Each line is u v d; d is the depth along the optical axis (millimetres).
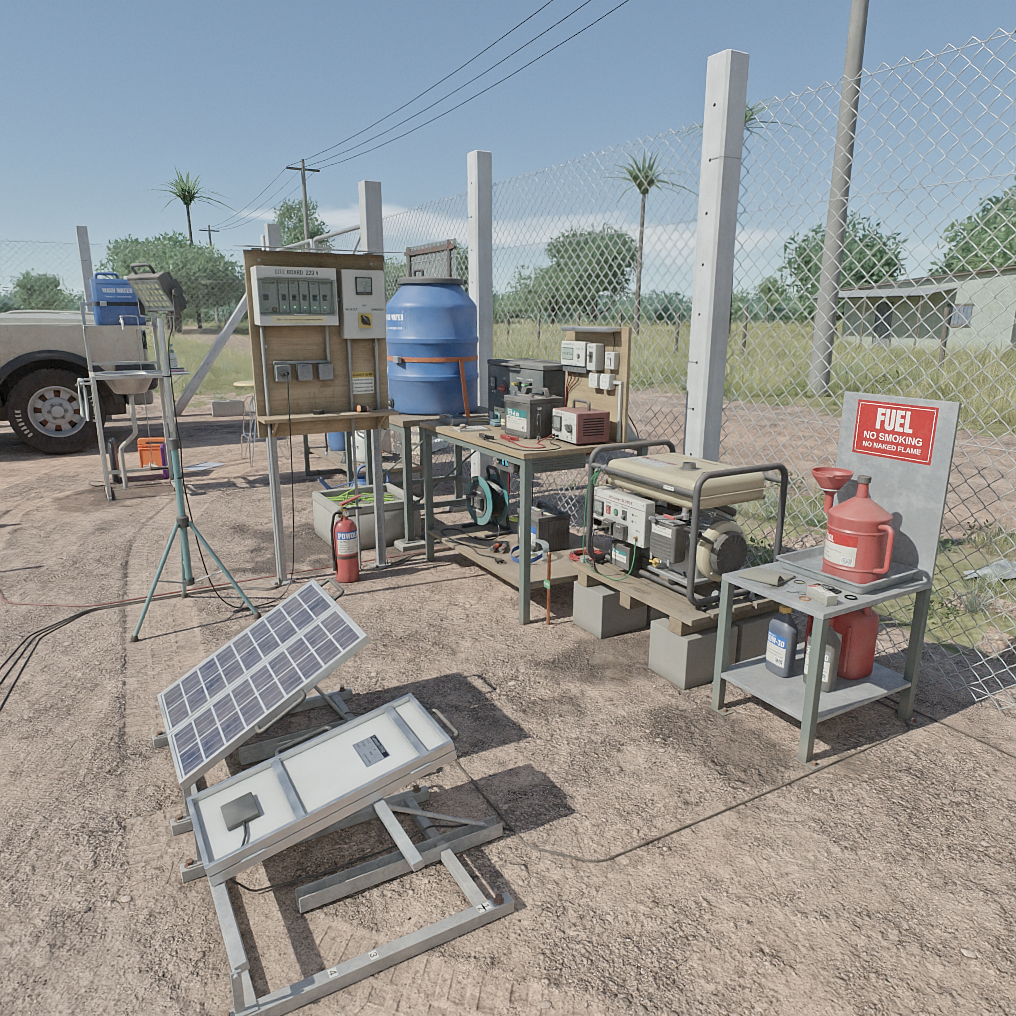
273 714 1869
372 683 2582
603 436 3072
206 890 1653
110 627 3038
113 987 1414
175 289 2720
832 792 1998
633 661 2752
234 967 1310
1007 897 1639
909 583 2236
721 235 2959
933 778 2060
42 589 3455
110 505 4974
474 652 2822
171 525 4504
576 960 1476
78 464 6326
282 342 3292
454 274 5247
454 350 4036
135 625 3056
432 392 4055
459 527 3865
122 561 3846
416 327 3973
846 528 2185
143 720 2342
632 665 2720
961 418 8757
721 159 2880
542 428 3216
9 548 4057
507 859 1749
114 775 2064
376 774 1667
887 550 2129
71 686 2556
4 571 3695
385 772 1668
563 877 1694
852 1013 1365
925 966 1464
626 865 1731
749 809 1929
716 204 2924
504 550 3489
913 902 1624
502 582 3561
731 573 2319
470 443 3279
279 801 1637
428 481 3756
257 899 1628
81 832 1836
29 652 2812
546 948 1504
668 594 2701
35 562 3830
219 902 1453
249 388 12211
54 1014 1359
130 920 1570
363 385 3519
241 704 1957
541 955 1487
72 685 2563
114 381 5036
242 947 1346
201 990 1408
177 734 1980
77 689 2536
